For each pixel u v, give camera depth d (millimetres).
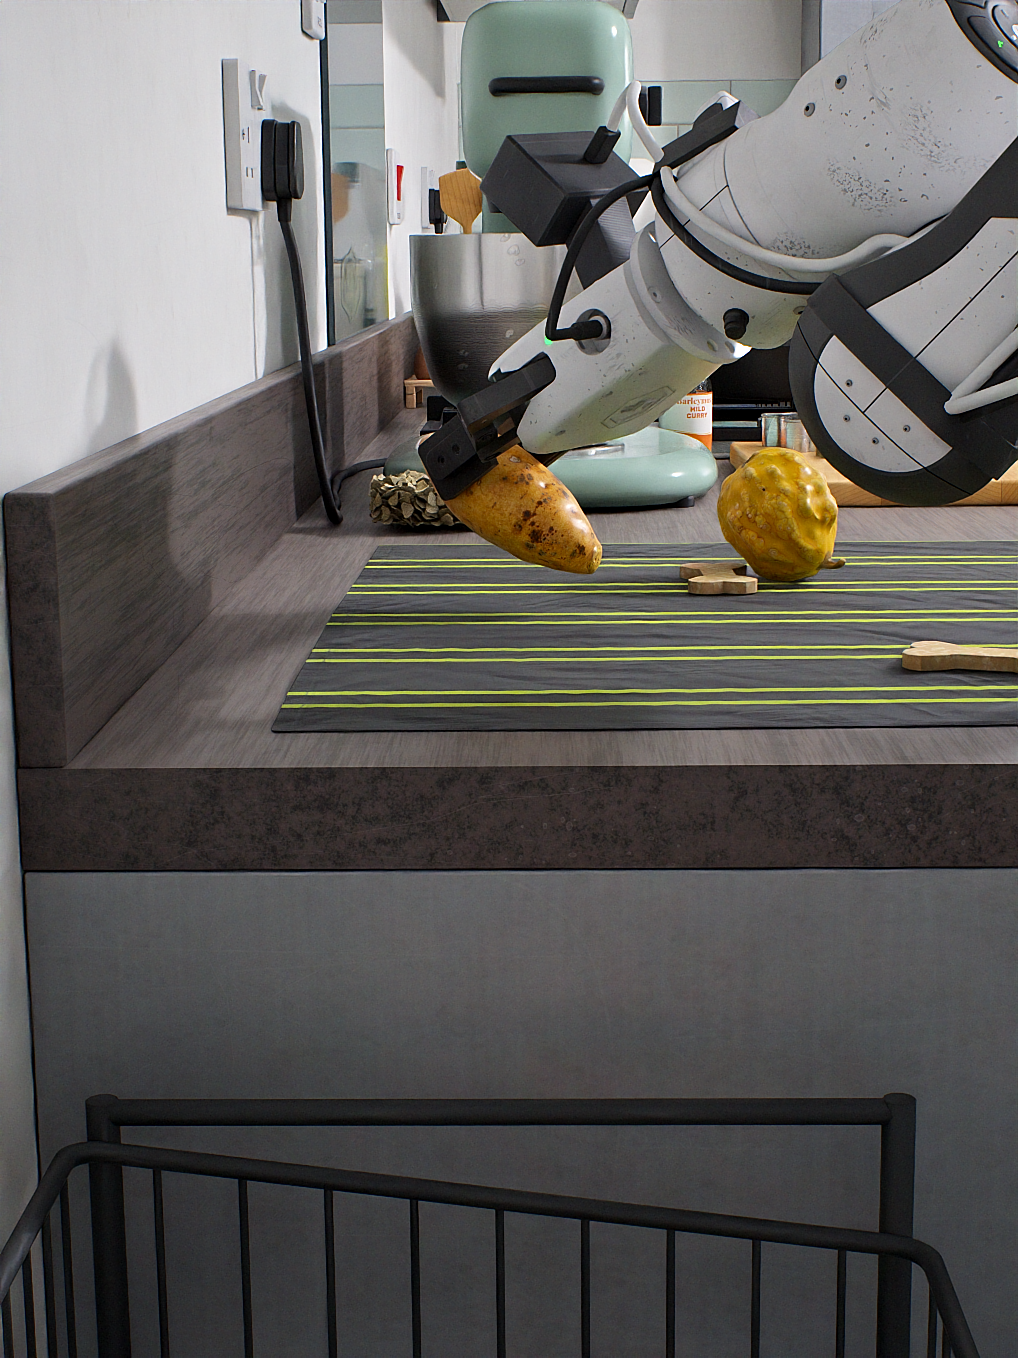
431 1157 818
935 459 847
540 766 789
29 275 820
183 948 805
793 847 793
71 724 801
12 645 785
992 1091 808
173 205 1127
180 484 1033
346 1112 768
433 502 1418
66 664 793
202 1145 819
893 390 832
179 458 1031
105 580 862
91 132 930
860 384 845
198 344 1203
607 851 794
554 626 1071
